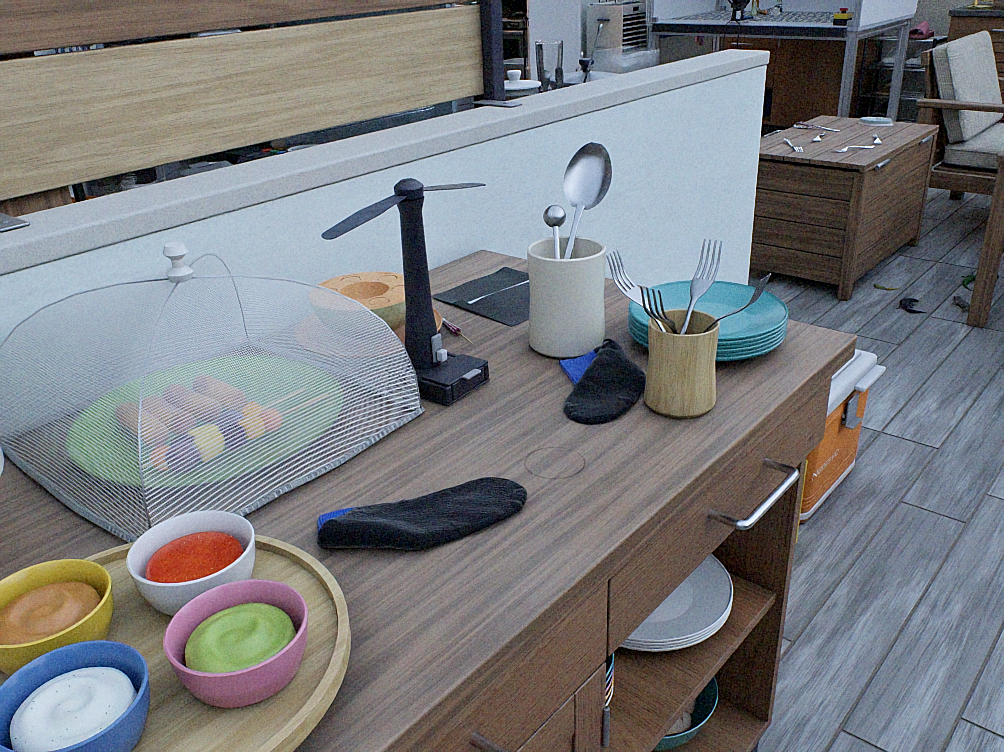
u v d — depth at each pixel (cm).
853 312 314.9
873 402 254.9
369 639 64.7
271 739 52.3
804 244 328.0
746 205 219.9
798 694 158.8
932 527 201.0
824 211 318.5
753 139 213.4
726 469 87.6
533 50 519.8
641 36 658.1
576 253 108.9
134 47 108.1
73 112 104.6
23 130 100.9
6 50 97.4
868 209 317.8
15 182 101.7
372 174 124.8
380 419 94.8
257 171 114.7
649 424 91.4
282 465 87.2
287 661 54.8
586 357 104.7
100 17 104.1
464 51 151.0
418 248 94.7
